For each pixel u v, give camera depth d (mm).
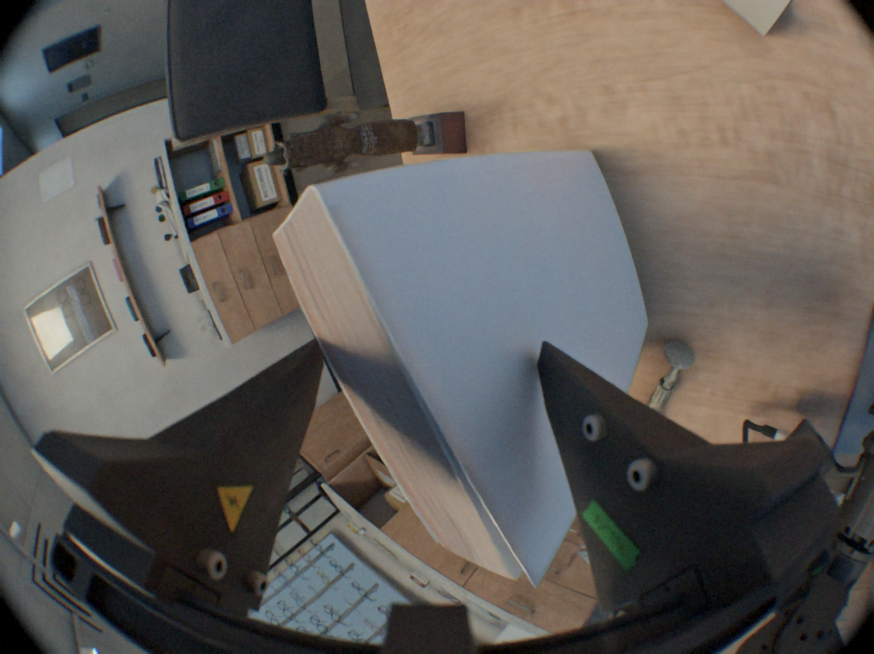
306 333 2475
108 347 1275
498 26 189
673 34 117
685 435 51
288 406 76
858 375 98
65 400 994
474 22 197
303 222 69
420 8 212
